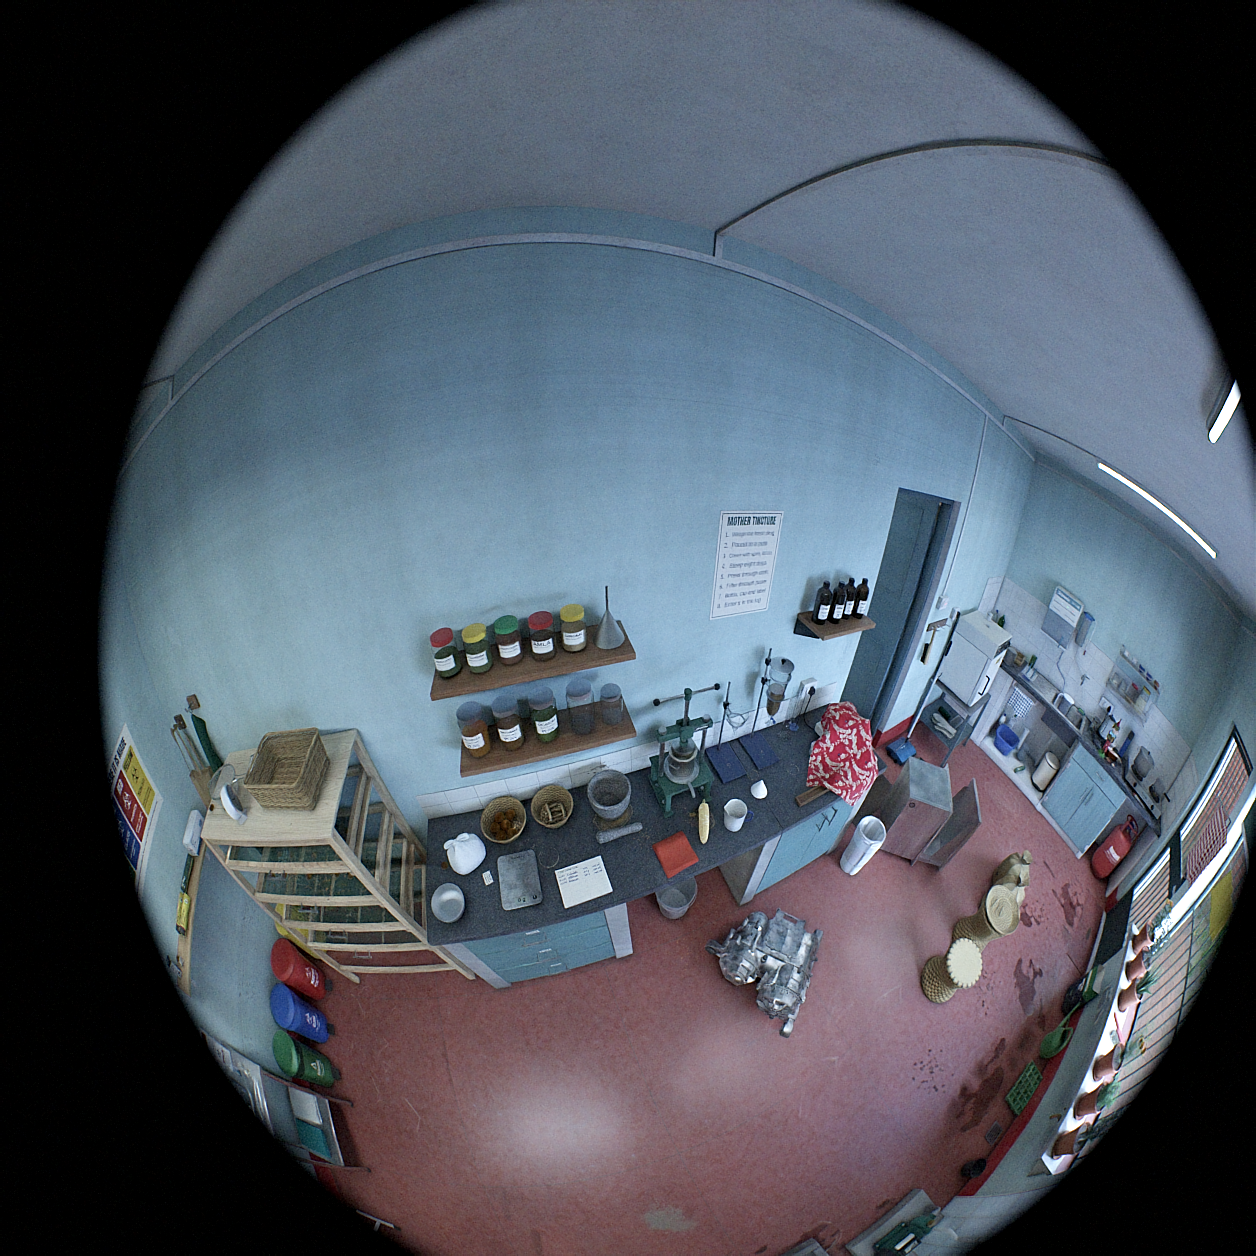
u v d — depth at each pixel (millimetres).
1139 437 516
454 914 1026
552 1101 964
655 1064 1218
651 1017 1421
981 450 1826
